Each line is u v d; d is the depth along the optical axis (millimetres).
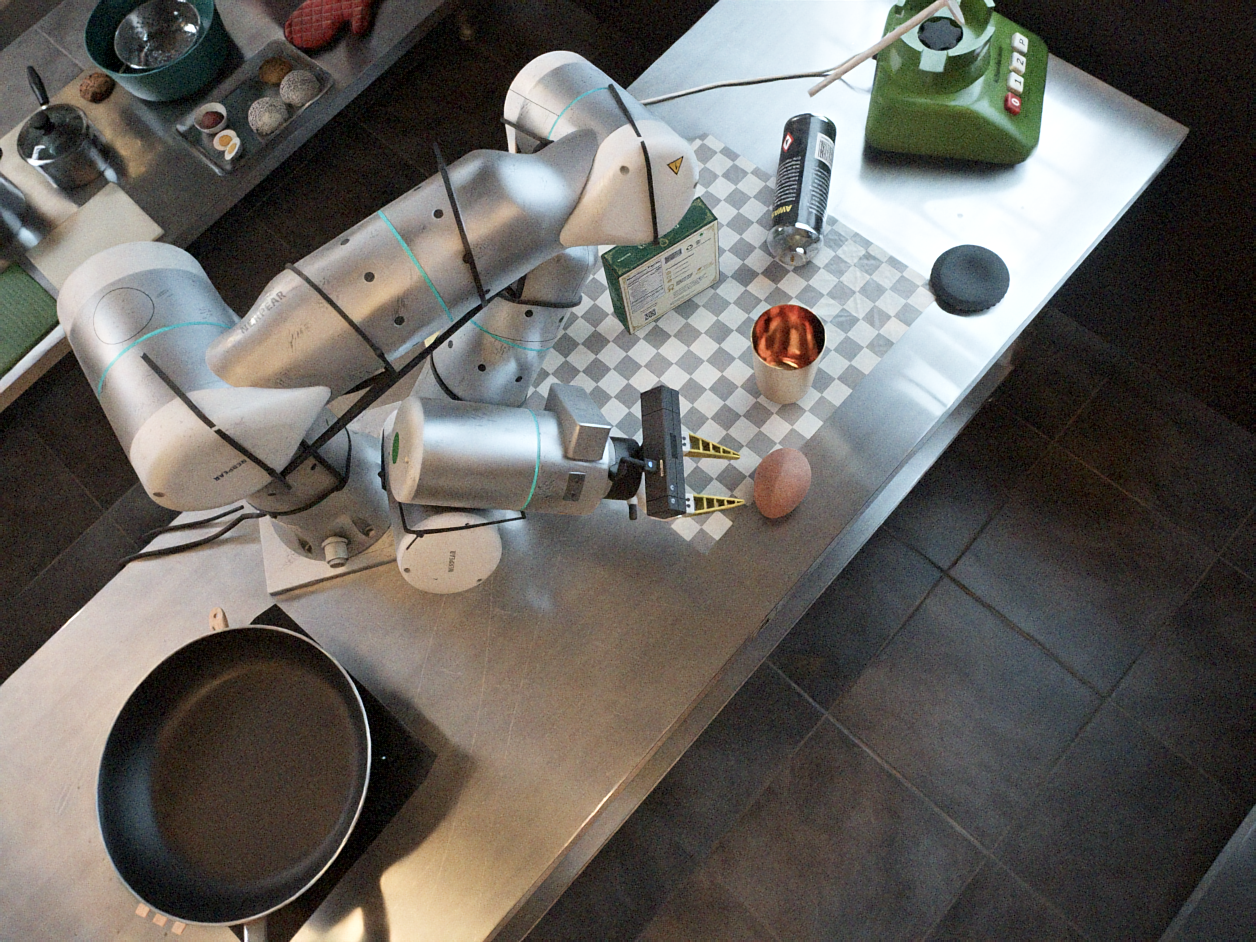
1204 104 1318
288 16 2246
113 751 908
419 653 1062
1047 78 1230
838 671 1778
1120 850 1623
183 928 943
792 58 1288
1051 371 1934
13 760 1074
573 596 1065
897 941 1614
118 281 746
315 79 2145
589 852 1532
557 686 1032
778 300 1162
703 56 1306
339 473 975
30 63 2571
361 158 2327
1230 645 1715
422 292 744
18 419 2181
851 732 1739
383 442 1035
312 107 2140
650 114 790
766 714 1767
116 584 1134
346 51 2186
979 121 1130
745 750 1749
